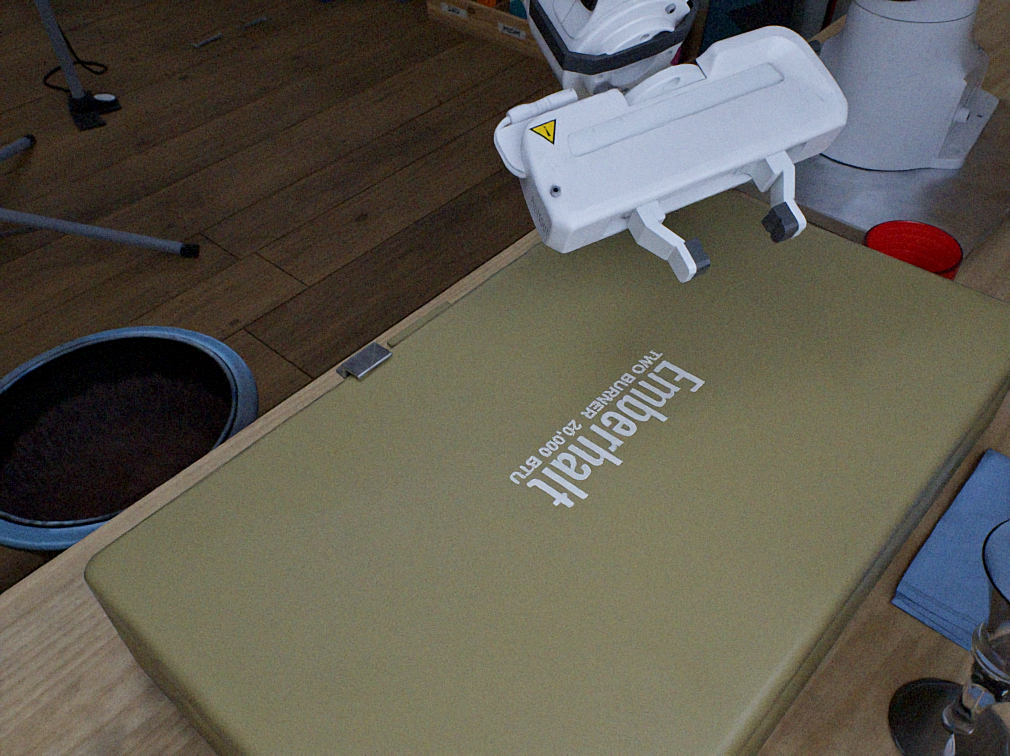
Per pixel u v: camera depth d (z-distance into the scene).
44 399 1.498
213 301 2.240
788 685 0.457
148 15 3.510
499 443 0.539
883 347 0.589
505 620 0.454
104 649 0.565
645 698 0.423
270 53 3.243
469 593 0.466
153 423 1.610
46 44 3.342
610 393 0.566
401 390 0.574
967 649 0.546
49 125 2.904
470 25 3.284
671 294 0.634
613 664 0.435
